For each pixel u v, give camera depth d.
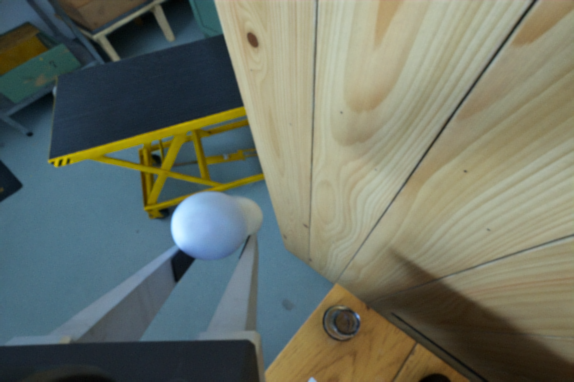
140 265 1.307
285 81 0.326
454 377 0.369
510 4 0.151
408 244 0.445
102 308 0.098
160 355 0.053
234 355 0.052
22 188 1.595
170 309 1.198
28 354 0.056
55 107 0.955
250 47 0.320
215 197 0.145
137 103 0.930
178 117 0.879
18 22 1.864
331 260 0.869
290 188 0.602
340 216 0.540
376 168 0.343
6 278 1.335
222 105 0.888
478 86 0.193
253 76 0.362
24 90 1.666
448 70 0.197
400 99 0.242
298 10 0.239
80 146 0.856
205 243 0.139
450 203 0.304
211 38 1.075
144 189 1.366
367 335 0.400
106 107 0.934
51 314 1.233
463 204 0.292
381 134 0.291
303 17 0.241
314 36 0.250
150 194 1.242
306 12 0.236
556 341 0.385
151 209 1.325
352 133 0.321
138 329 0.112
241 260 0.133
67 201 1.523
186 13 2.365
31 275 1.331
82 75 1.032
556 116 0.177
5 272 1.351
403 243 0.454
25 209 1.522
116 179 1.568
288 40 0.273
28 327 1.215
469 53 0.181
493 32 0.165
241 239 0.148
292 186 0.584
